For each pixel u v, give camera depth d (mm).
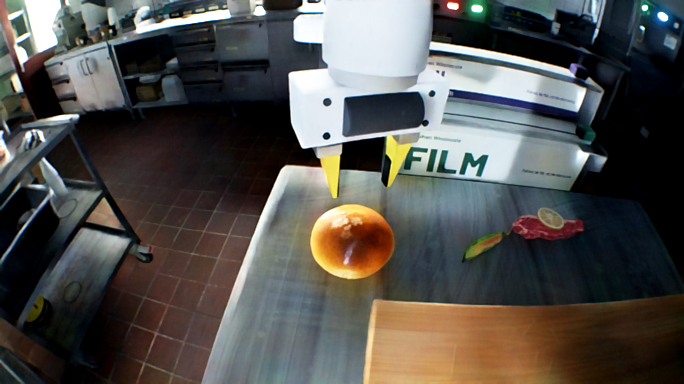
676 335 202
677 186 1904
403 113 208
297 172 494
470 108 465
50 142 748
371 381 227
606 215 418
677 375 165
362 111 198
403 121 212
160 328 1146
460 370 230
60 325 882
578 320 250
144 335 1109
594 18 1884
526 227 392
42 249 805
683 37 1267
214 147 2174
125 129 2477
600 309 255
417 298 331
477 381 220
